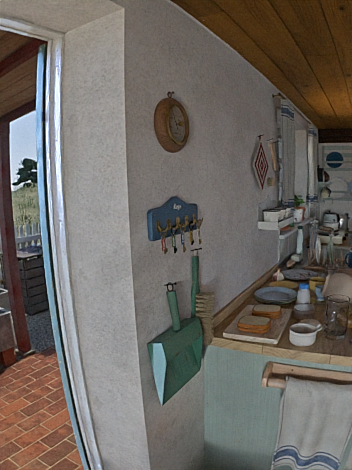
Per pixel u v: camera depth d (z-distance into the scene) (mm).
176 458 1080
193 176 1083
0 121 2518
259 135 1607
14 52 1451
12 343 2564
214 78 1194
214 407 1218
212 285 1244
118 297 878
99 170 849
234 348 1125
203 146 1134
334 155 3401
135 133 822
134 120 814
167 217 932
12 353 2591
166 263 971
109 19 770
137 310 865
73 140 881
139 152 840
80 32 823
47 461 1503
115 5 724
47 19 746
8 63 1483
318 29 1067
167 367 951
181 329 960
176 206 969
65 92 876
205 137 1144
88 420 1029
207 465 1283
